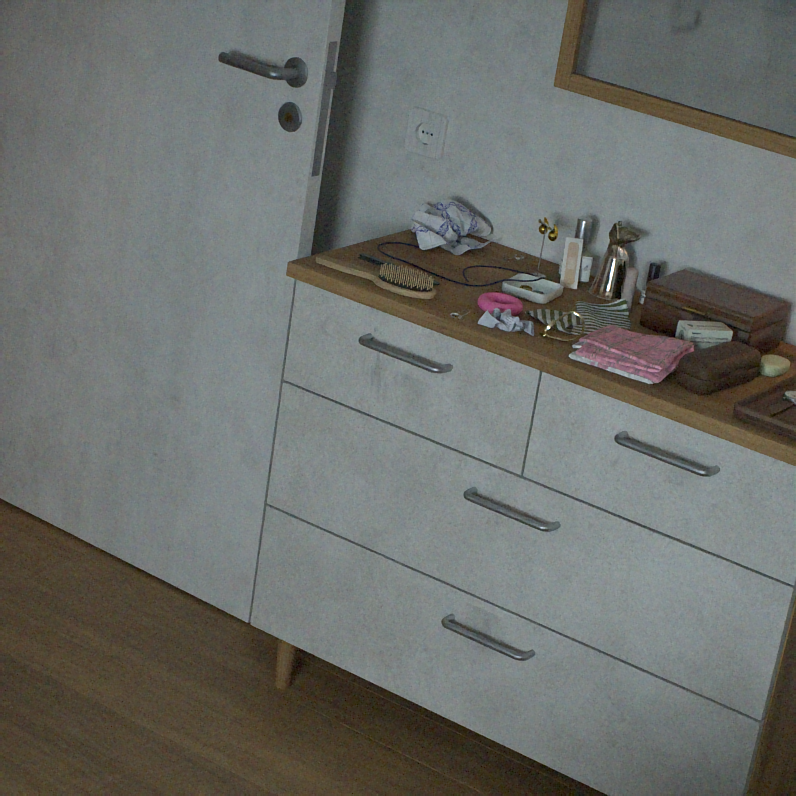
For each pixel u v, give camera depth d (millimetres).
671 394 3336
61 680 3907
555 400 3436
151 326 4160
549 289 3710
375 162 4048
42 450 4430
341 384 3674
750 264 3661
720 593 3353
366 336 3597
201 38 3911
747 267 3666
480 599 3625
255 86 3863
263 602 3903
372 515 3708
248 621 4197
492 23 3829
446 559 3641
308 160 3832
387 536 3701
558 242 3866
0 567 4275
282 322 3959
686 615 3399
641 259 3778
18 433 4461
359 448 3687
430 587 3676
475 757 3877
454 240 3861
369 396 3647
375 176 4056
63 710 3812
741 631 3349
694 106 3633
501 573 3583
